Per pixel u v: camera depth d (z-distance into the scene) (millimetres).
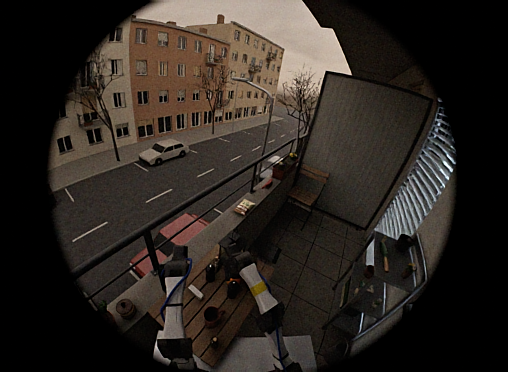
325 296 1727
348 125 2227
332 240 2442
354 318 1398
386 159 2135
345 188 2550
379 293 1266
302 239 2390
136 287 913
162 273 665
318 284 1841
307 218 2520
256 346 782
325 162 2558
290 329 1425
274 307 645
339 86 2103
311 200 2408
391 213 2035
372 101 1984
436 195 1208
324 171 2618
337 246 2355
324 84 2174
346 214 2685
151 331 927
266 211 2191
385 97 1895
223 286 994
